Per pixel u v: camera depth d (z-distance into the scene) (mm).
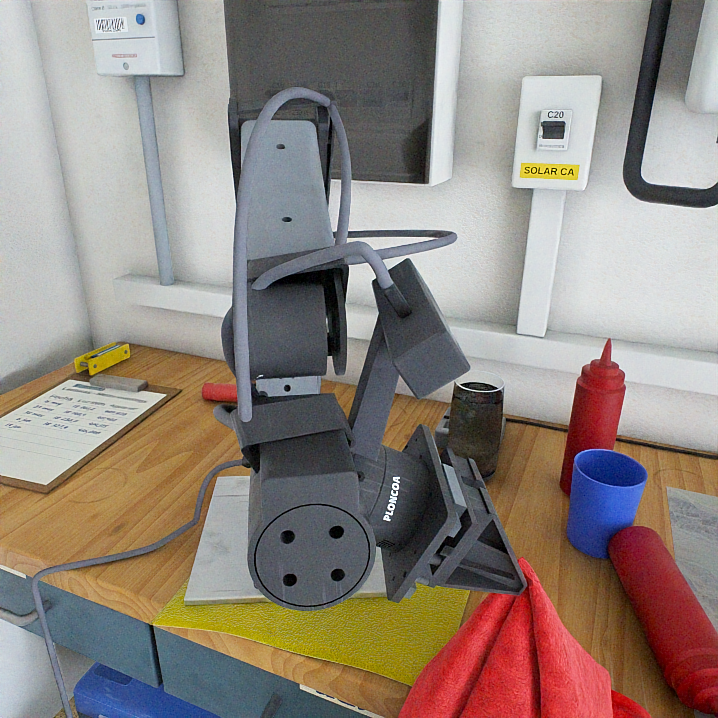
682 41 687
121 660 682
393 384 331
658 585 530
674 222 757
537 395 914
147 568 618
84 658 1391
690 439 847
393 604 573
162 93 980
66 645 720
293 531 266
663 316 802
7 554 652
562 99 695
